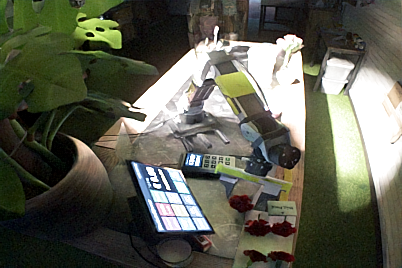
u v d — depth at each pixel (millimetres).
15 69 214
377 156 1712
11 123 420
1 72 211
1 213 339
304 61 3567
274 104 1140
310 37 3929
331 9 3500
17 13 292
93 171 541
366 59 2269
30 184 514
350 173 1791
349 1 2835
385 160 1566
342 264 1212
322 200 1614
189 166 795
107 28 516
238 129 1002
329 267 1212
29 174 458
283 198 722
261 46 1807
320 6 3489
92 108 563
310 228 1446
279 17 5782
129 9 4279
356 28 2639
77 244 618
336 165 1864
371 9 2147
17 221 428
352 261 1219
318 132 2220
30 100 211
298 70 1440
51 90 215
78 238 634
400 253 1038
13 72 212
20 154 445
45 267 1274
